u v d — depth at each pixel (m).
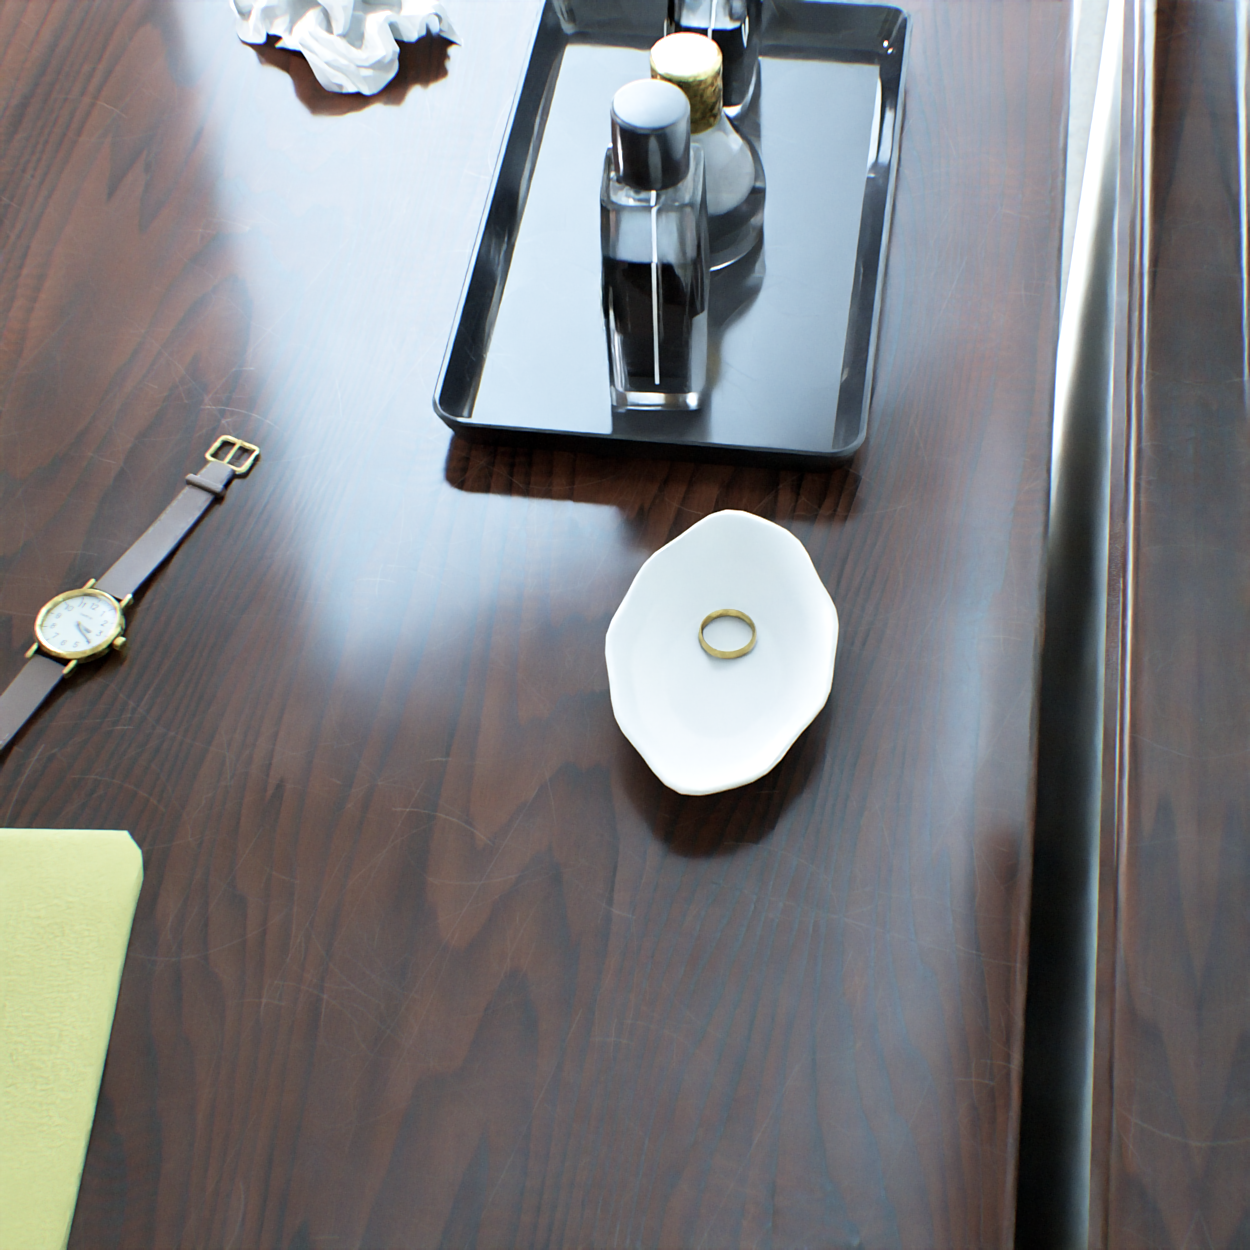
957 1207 0.692
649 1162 0.703
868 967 0.742
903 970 0.741
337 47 1.010
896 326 0.916
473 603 0.837
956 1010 0.731
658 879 0.764
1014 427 0.881
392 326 0.924
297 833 0.779
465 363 0.896
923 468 0.870
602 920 0.755
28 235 0.962
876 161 0.966
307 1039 0.732
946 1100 0.713
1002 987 0.736
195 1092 0.722
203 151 0.991
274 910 0.761
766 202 0.956
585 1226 0.691
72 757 0.801
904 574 0.839
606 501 0.865
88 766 0.798
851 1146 0.704
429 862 0.770
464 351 0.896
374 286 0.938
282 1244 0.691
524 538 0.855
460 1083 0.721
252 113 1.005
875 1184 0.697
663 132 0.786
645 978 0.742
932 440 0.878
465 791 0.787
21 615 0.839
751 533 0.830
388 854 0.773
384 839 0.776
